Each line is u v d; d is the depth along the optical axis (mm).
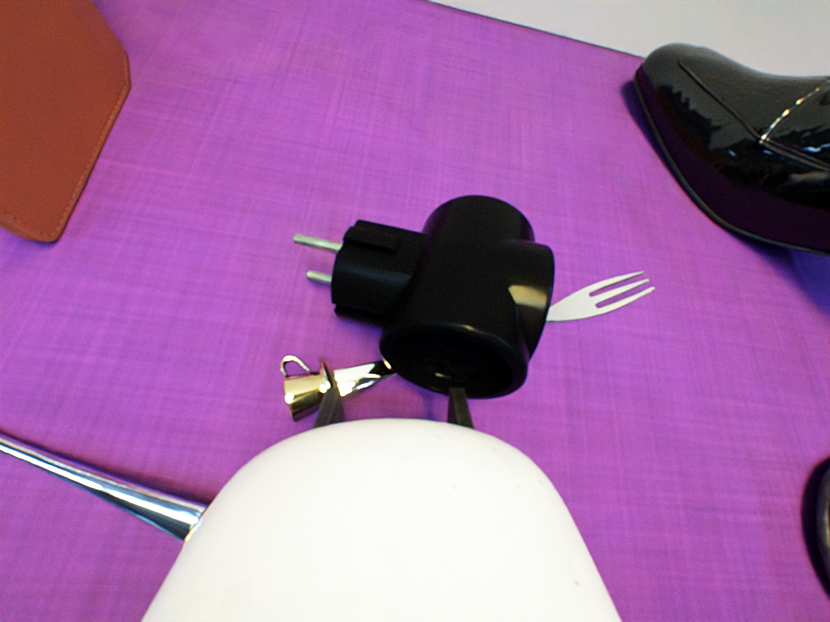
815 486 141
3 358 108
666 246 174
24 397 105
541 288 87
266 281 131
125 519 99
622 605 114
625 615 113
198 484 105
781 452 144
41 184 115
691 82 178
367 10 198
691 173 183
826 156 142
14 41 103
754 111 161
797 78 158
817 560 130
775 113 155
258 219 140
